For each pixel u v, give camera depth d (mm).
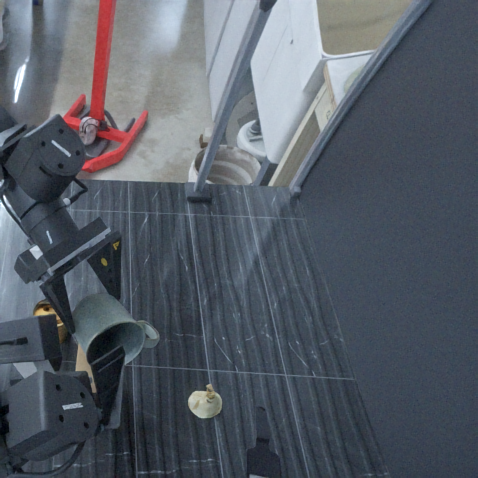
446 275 729
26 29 3415
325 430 848
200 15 3460
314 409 870
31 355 446
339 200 1000
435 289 742
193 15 3465
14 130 517
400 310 802
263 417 855
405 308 792
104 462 820
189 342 951
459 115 770
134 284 1033
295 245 1089
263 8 839
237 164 2133
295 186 1177
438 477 720
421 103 836
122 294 1019
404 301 795
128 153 2654
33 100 2942
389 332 822
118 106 2898
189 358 931
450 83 801
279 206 1159
